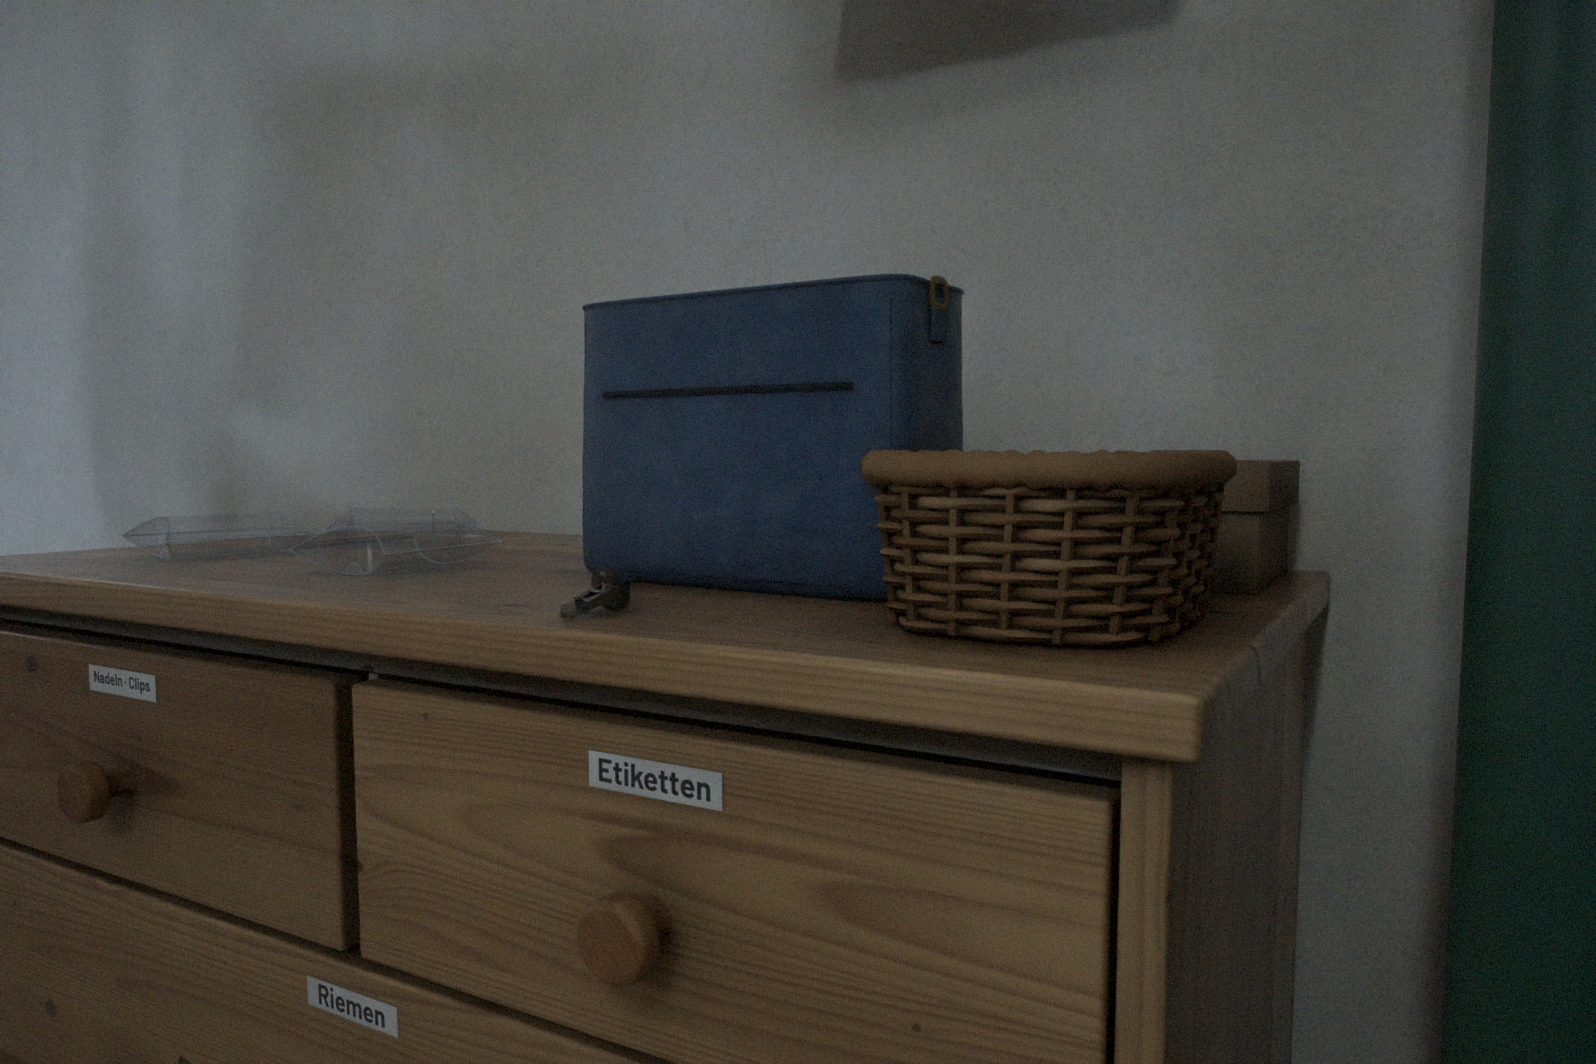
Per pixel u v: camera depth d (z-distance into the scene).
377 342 1.231
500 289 1.135
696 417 0.650
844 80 0.927
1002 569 0.455
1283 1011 0.735
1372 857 0.771
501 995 0.562
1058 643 0.450
